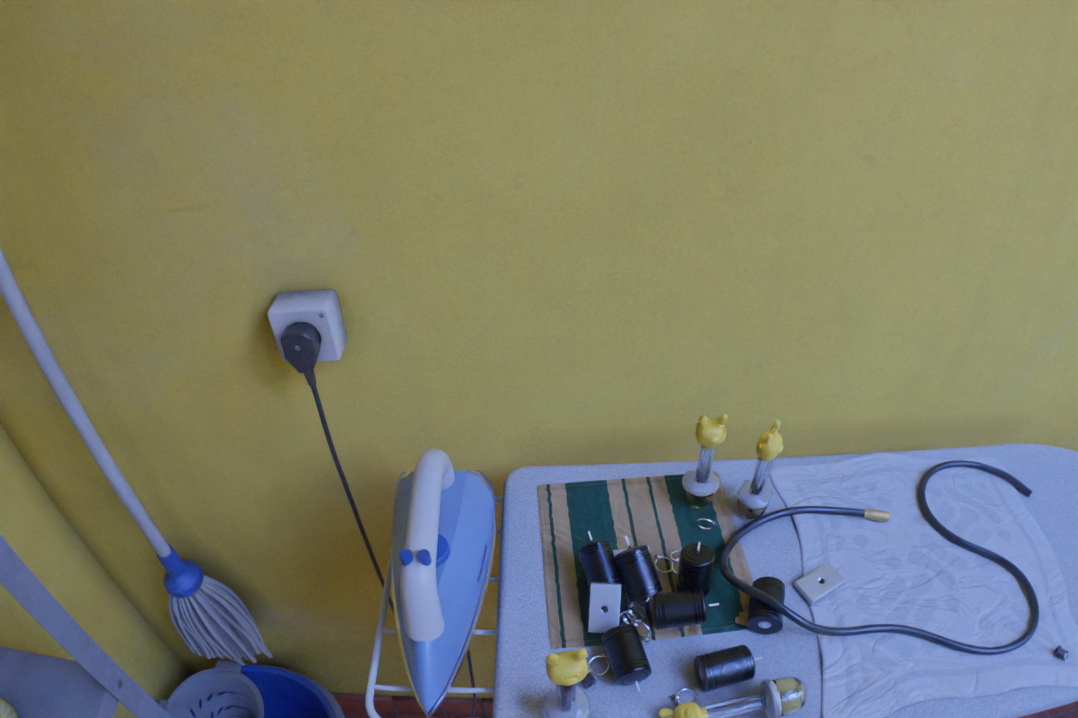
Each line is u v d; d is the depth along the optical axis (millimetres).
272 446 872
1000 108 547
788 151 599
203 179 622
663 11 520
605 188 633
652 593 633
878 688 561
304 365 702
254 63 548
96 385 805
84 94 553
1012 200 612
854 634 604
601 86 567
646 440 853
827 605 640
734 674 564
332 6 518
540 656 623
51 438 876
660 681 594
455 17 527
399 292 713
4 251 667
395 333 749
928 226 641
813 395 800
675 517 746
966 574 647
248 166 615
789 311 720
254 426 848
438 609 588
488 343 756
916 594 637
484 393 805
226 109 576
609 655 595
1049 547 657
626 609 658
